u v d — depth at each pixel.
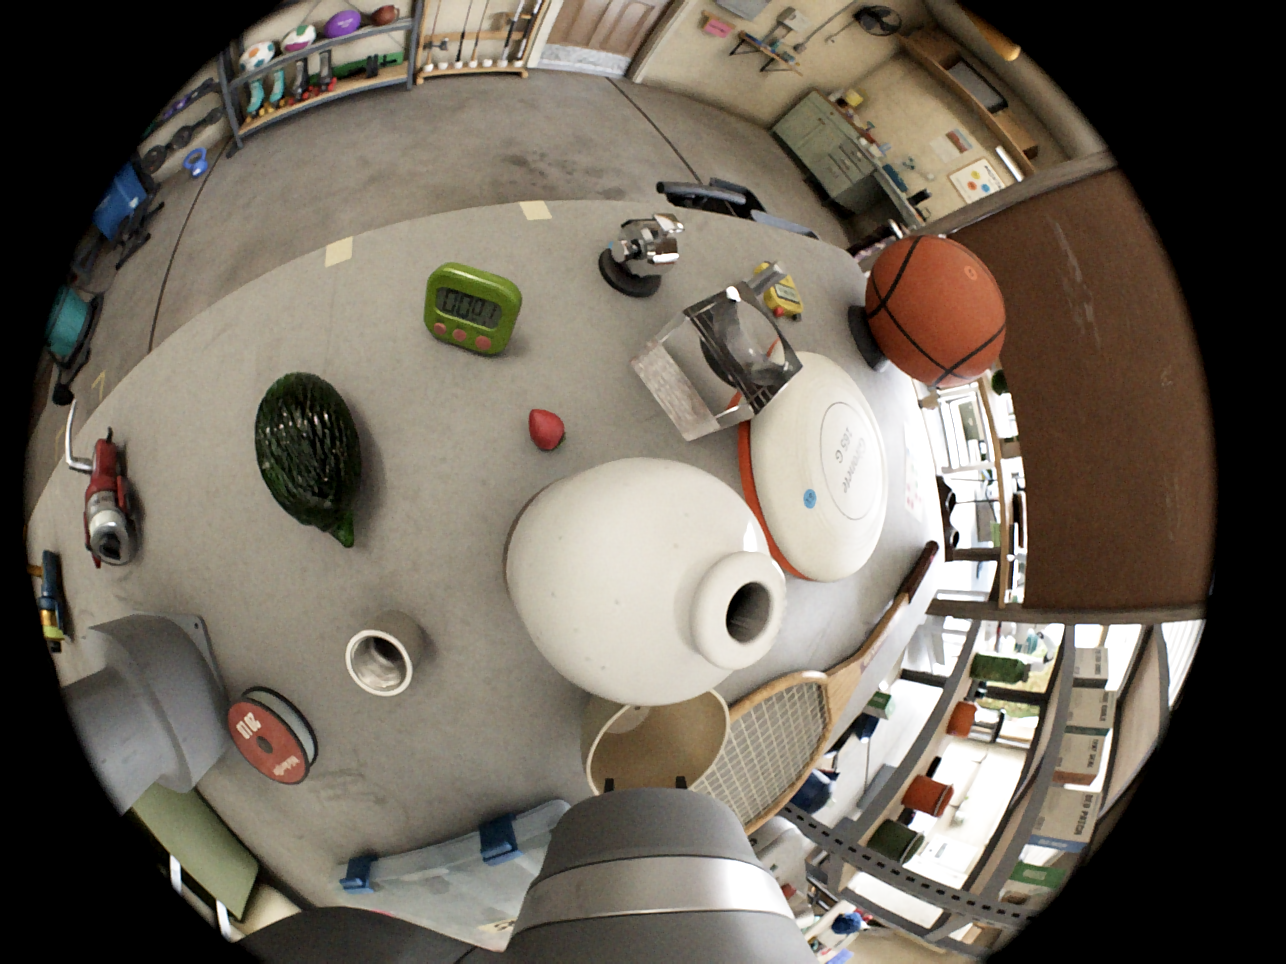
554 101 1.104
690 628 0.084
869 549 0.313
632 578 0.096
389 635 0.142
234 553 0.131
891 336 0.342
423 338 0.199
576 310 0.246
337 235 0.710
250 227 0.516
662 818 0.079
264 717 0.107
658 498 0.107
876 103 1.140
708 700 0.197
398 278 0.191
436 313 0.180
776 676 0.297
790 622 0.307
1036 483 0.335
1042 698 0.371
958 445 1.312
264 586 0.140
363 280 0.180
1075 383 0.202
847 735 0.752
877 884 1.187
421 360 0.198
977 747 2.062
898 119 1.110
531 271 0.233
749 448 0.284
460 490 0.204
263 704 0.110
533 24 0.636
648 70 1.294
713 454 0.283
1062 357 0.214
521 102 1.021
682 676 0.098
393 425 0.189
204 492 0.121
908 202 1.452
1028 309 0.247
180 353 0.101
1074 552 0.252
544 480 0.226
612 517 0.103
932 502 0.514
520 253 0.231
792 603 0.310
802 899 0.286
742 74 1.319
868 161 1.420
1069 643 0.275
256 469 0.144
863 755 1.642
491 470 0.213
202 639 0.102
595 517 0.104
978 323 0.227
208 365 0.120
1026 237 0.174
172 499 0.103
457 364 0.208
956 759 2.177
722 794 0.263
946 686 0.521
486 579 0.206
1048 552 0.318
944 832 1.310
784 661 0.302
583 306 0.248
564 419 0.235
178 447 0.107
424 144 0.825
